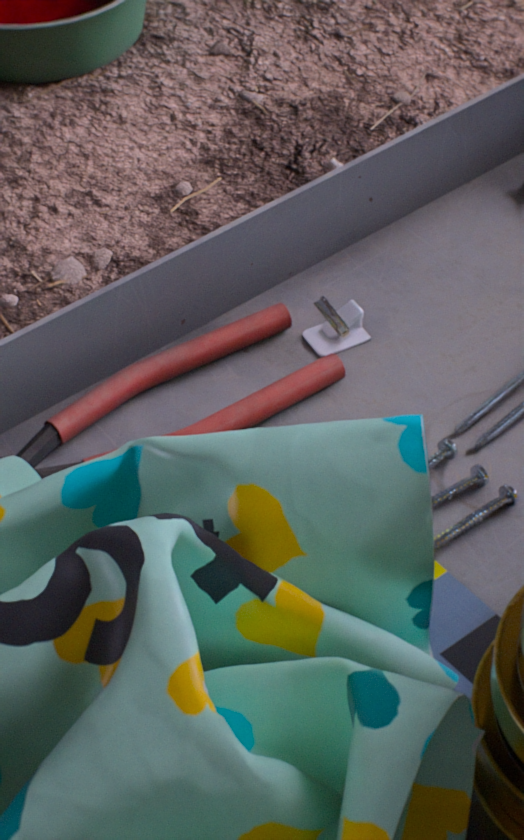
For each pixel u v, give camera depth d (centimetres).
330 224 76.1
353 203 76.3
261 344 73.2
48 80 233.1
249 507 56.6
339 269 76.8
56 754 50.4
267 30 242.7
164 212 212.6
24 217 212.4
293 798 51.7
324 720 54.4
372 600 58.3
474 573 63.8
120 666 51.0
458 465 67.8
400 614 59.3
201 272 72.1
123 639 53.3
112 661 53.5
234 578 56.0
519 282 75.9
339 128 225.0
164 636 50.8
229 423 68.3
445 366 72.0
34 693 53.4
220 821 51.2
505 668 51.2
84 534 59.5
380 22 243.7
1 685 53.1
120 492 59.3
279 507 56.6
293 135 224.0
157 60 237.6
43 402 70.2
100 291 68.9
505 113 80.1
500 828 52.4
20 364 68.0
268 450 57.0
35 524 58.1
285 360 72.5
